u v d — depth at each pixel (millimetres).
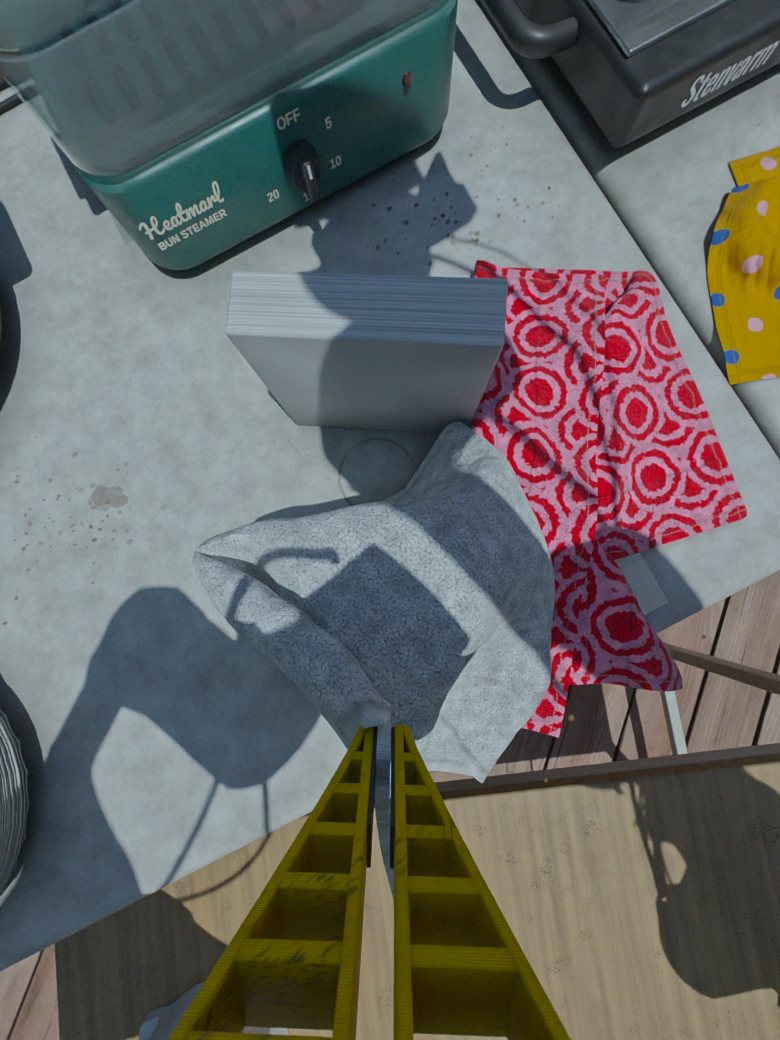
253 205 301
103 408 331
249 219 309
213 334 331
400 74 268
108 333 337
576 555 263
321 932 72
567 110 332
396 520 169
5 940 296
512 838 391
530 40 284
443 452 272
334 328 191
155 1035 372
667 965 373
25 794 289
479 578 170
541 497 268
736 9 268
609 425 284
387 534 167
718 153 318
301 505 313
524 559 198
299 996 61
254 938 64
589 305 295
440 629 164
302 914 71
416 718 167
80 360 337
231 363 328
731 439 297
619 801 388
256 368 227
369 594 166
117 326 337
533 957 380
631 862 383
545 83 337
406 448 312
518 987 59
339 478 313
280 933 72
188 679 306
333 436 316
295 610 150
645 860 382
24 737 310
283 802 293
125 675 309
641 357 292
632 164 322
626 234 317
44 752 307
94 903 295
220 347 330
